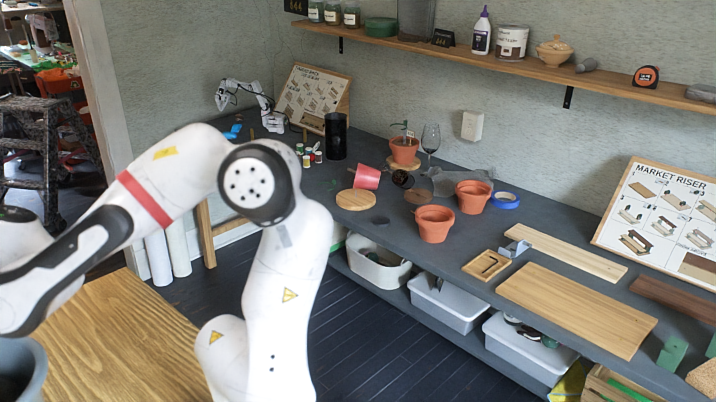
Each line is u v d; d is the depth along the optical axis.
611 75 1.735
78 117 3.554
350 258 2.627
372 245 2.774
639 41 1.694
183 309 2.777
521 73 1.800
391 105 2.553
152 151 0.777
